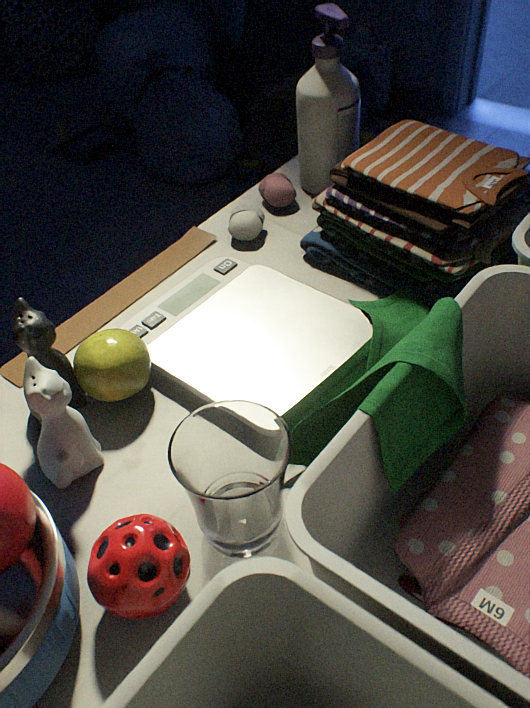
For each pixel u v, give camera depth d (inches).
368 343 24.05
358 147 32.00
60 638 16.70
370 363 23.89
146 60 84.39
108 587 16.85
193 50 97.17
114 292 28.45
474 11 90.97
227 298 26.57
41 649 15.92
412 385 17.65
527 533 17.49
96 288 76.05
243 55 107.44
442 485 18.63
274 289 26.79
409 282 26.87
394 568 18.84
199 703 14.43
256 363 23.93
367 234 26.65
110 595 16.85
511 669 12.24
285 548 19.66
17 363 25.74
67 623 17.02
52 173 95.04
